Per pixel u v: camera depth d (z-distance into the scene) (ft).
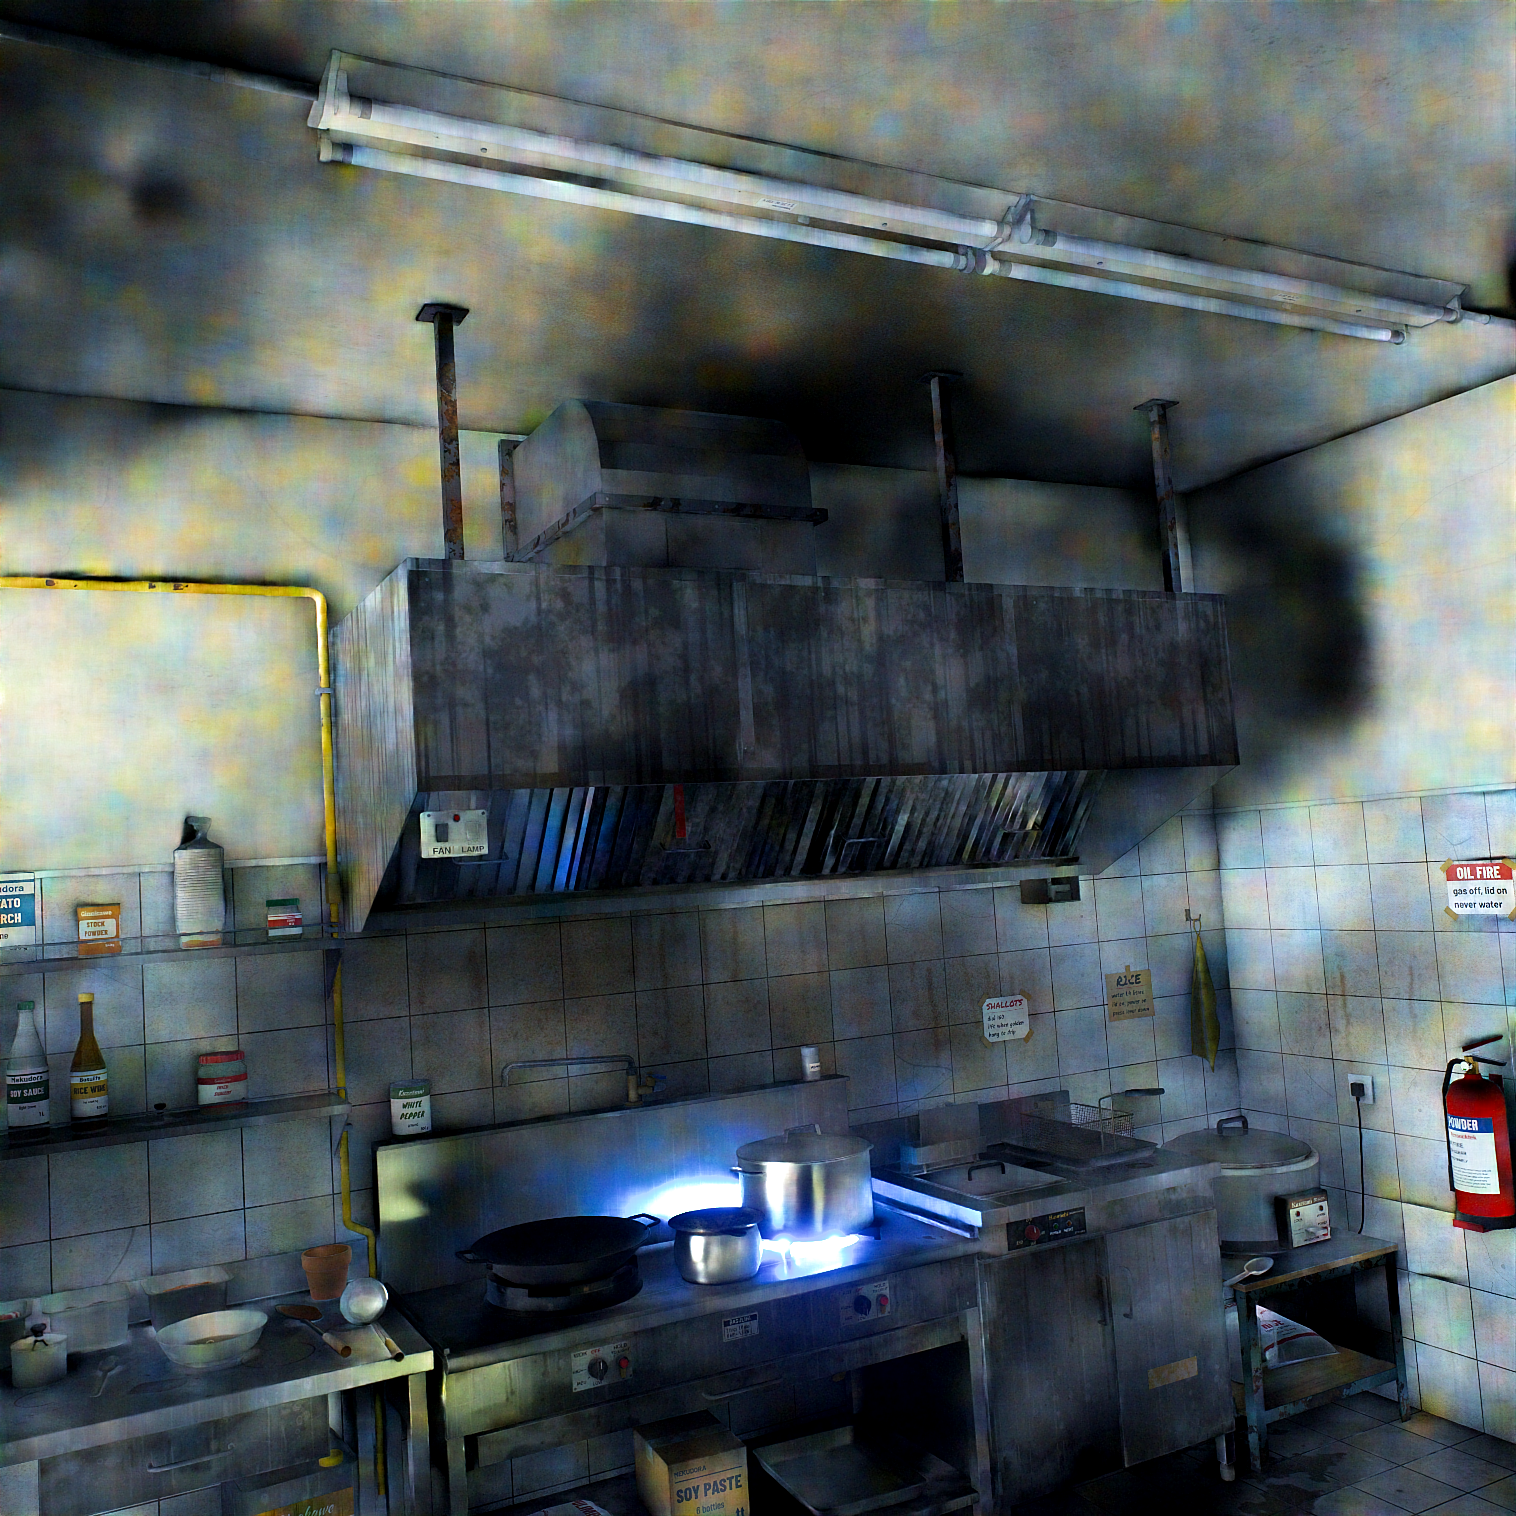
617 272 9.021
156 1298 9.609
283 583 11.128
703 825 11.909
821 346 10.548
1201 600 12.164
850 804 12.363
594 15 6.313
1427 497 13.066
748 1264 10.274
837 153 7.685
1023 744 11.122
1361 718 13.771
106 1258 10.091
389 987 11.202
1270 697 14.778
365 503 11.493
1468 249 9.530
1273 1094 14.862
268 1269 10.494
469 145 7.032
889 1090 13.250
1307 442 14.016
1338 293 9.586
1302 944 14.476
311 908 10.984
